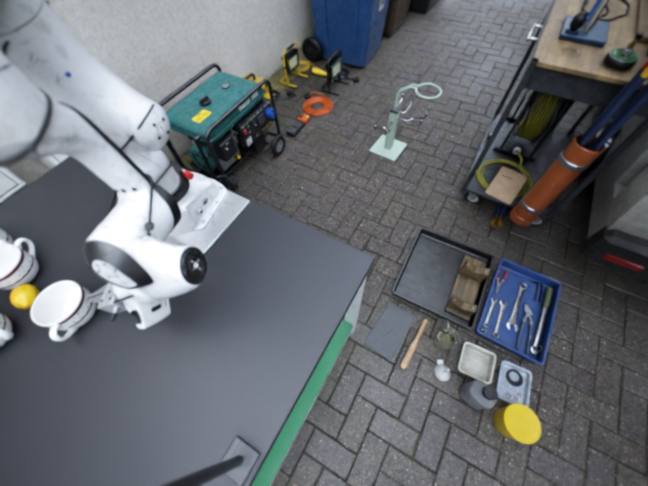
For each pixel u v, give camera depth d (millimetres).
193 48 1894
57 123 359
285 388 642
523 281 1556
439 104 2353
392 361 1384
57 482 573
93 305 726
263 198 1923
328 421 1271
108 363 683
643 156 1150
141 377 665
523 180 1655
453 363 1368
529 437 1116
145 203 504
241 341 697
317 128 2262
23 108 320
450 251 1665
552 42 1160
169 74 1824
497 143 1887
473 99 2367
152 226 478
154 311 582
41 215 919
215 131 1594
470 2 3249
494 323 1450
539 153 1828
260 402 630
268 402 629
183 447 594
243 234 853
